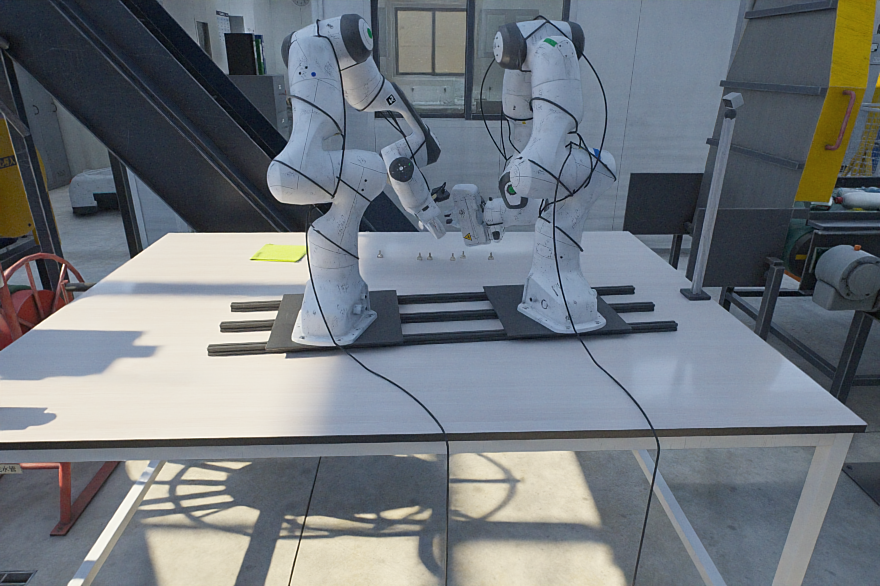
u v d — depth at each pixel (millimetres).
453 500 1999
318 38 1180
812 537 1105
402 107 1472
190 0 4360
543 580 1695
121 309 1416
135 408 1018
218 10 5523
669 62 4062
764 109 2439
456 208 1695
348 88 1392
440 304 1464
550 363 1183
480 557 1771
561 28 1290
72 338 1268
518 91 1420
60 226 5171
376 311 1356
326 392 1072
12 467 1853
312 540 1827
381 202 2912
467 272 1686
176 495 2009
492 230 1678
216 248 1876
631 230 3037
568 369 1161
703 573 1487
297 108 1167
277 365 1165
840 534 1871
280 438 948
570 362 1188
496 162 4285
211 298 1486
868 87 7662
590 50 4010
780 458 2229
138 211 4309
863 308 2098
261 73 5339
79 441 933
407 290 1550
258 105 5269
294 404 1034
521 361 1190
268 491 2032
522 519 1920
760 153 2409
